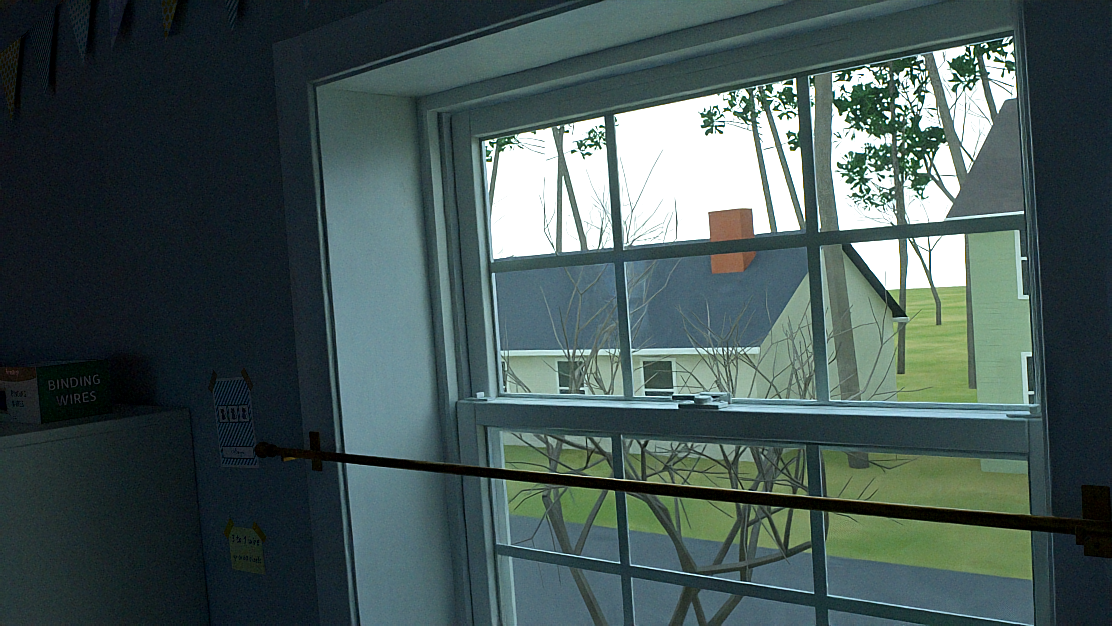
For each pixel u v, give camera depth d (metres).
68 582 1.469
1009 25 0.987
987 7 0.999
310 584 1.449
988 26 1.000
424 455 1.480
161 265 1.658
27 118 1.966
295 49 1.355
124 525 1.538
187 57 1.559
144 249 1.691
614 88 1.303
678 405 1.242
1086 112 0.733
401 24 1.211
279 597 1.504
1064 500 0.767
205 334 1.583
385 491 1.421
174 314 1.641
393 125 1.454
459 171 1.503
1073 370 0.755
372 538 1.401
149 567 1.567
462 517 1.504
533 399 1.447
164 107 1.615
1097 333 0.740
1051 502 0.776
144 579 1.560
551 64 1.316
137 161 1.686
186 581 1.614
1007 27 0.990
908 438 1.052
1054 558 0.777
